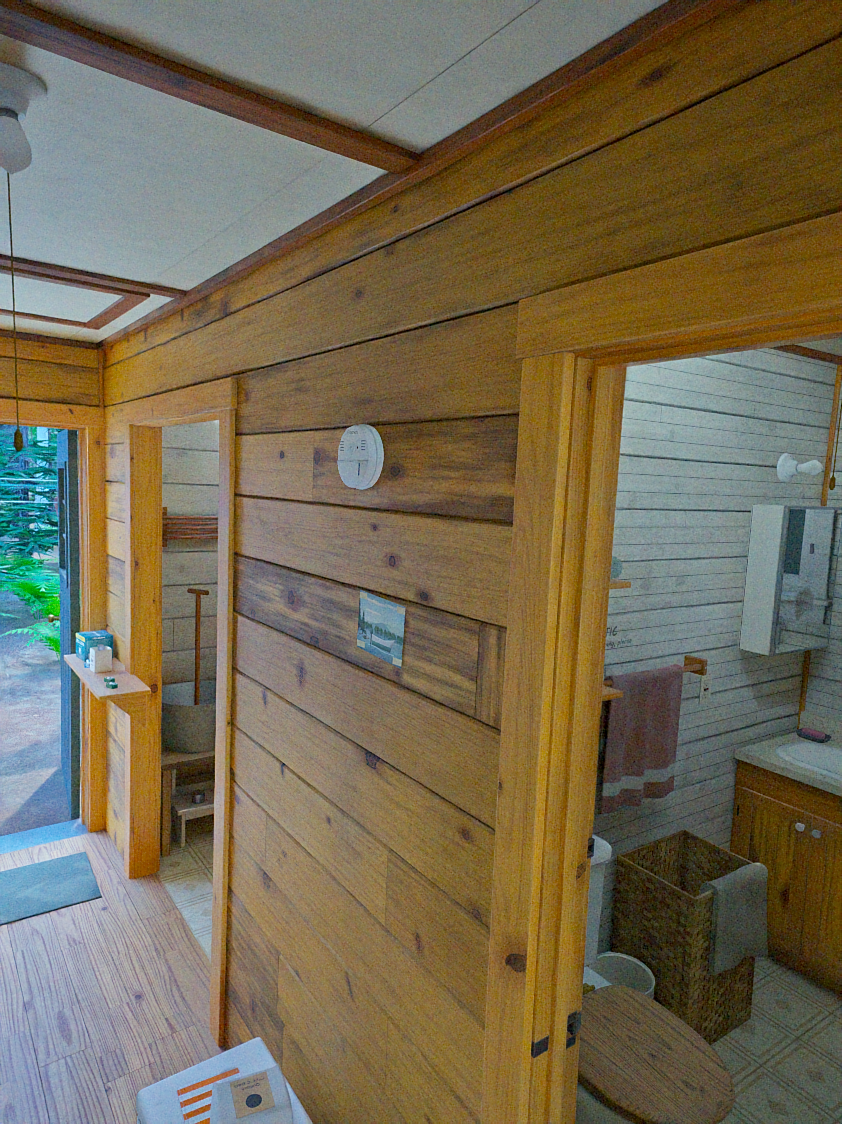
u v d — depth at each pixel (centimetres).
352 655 164.9
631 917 257.1
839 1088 237.2
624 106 99.7
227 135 130.0
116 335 317.2
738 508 282.2
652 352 100.6
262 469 202.9
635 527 248.5
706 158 90.0
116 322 298.4
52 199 165.7
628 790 250.8
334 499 169.6
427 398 138.3
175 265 212.2
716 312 86.6
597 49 99.4
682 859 283.7
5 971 273.0
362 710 162.0
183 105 120.5
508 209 118.6
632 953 257.1
